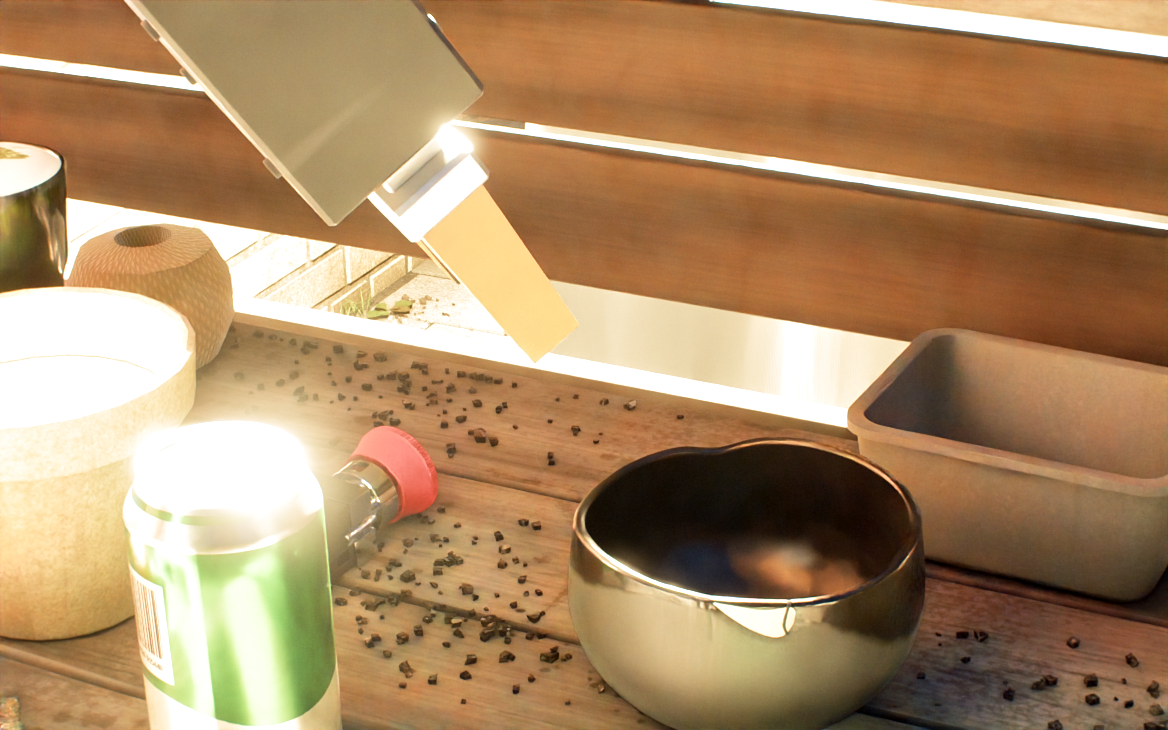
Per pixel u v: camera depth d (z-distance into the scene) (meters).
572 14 1.040
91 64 1.184
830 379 2.020
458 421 1.033
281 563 0.724
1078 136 0.949
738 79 1.014
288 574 0.728
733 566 0.849
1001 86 0.957
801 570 0.842
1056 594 0.881
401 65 0.570
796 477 0.836
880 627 0.749
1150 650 0.840
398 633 0.864
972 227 0.989
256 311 1.200
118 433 0.821
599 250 1.083
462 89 0.581
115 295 0.908
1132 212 1.841
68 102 1.202
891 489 0.801
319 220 1.154
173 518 0.716
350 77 0.565
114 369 0.914
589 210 1.077
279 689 0.741
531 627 0.873
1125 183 0.948
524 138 1.084
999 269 0.991
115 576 0.864
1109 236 0.960
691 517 0.847
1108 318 0.975
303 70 0.558
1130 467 0.939
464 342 1.156
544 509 0.957
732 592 0.844
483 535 0.938
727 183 1.037
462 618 0.878
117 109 1.187
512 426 1.029
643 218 1.065
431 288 3.539
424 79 0.575
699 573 0.847
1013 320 0.997
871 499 0.816
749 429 1.020
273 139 0.563
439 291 3.527
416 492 0.933
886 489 0.805
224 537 0.714
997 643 0.849
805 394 2.078
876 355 1.977
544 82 1.061
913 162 0.990
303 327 1.186
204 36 0.542
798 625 0.733
